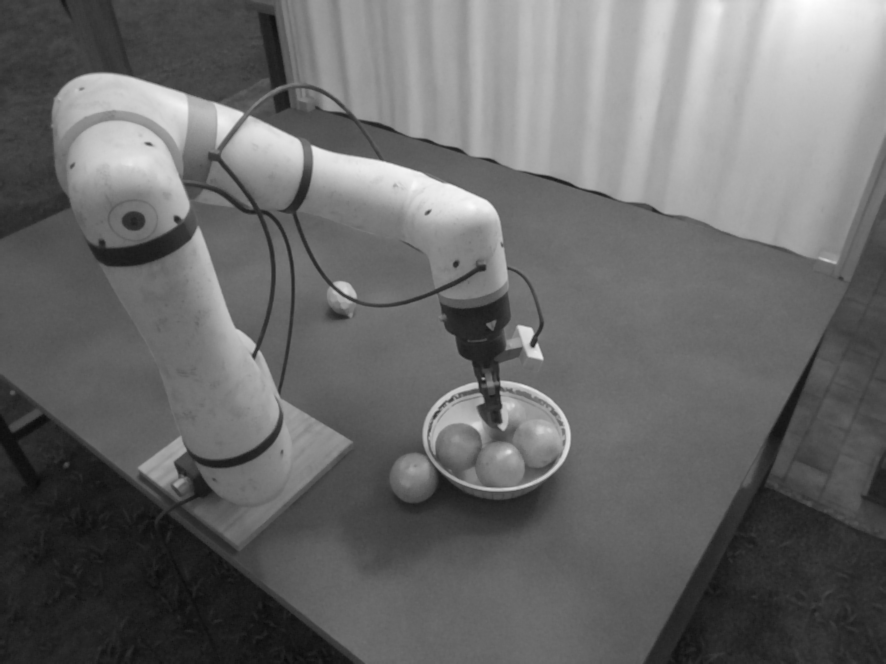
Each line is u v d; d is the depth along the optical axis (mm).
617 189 1877
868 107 1428
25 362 1455
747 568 1853
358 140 2221
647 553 1075
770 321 1486
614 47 1695
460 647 972
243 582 1865
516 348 1071
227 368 827
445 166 2068
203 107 855
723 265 1646
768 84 1521
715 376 1365
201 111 849
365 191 981
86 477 2150
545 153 1973
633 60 1670
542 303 1556
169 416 1325
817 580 1820
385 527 1124
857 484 2041
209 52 5129
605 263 1666
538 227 1797
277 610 1801
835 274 1591
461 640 980
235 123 871
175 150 773
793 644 1695
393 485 1129
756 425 1266
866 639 1699
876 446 2146
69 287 1655
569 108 1853
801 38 1440
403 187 1011
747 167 1640
